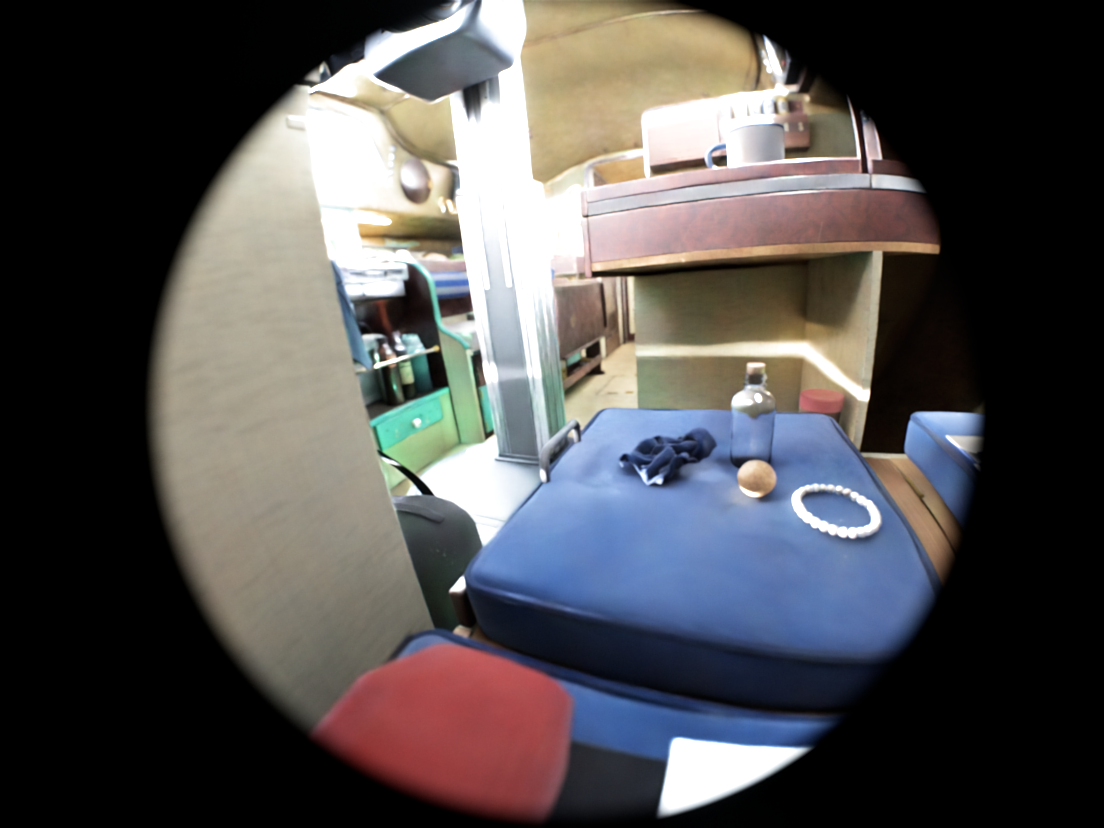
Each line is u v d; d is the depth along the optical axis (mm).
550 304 877
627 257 542
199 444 144
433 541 379
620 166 3145
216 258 146
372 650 235
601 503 320
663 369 953
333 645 207
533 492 363
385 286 1473
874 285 435
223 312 152
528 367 848
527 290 786
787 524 265
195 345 141
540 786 98
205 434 147
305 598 192
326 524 208
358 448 230
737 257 504
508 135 698
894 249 411
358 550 229
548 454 368
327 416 209
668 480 348
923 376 854
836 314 584
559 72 1631
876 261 425
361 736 98
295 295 187
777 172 436
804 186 430
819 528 256
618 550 266
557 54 1520
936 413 411
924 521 332
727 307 849
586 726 152
